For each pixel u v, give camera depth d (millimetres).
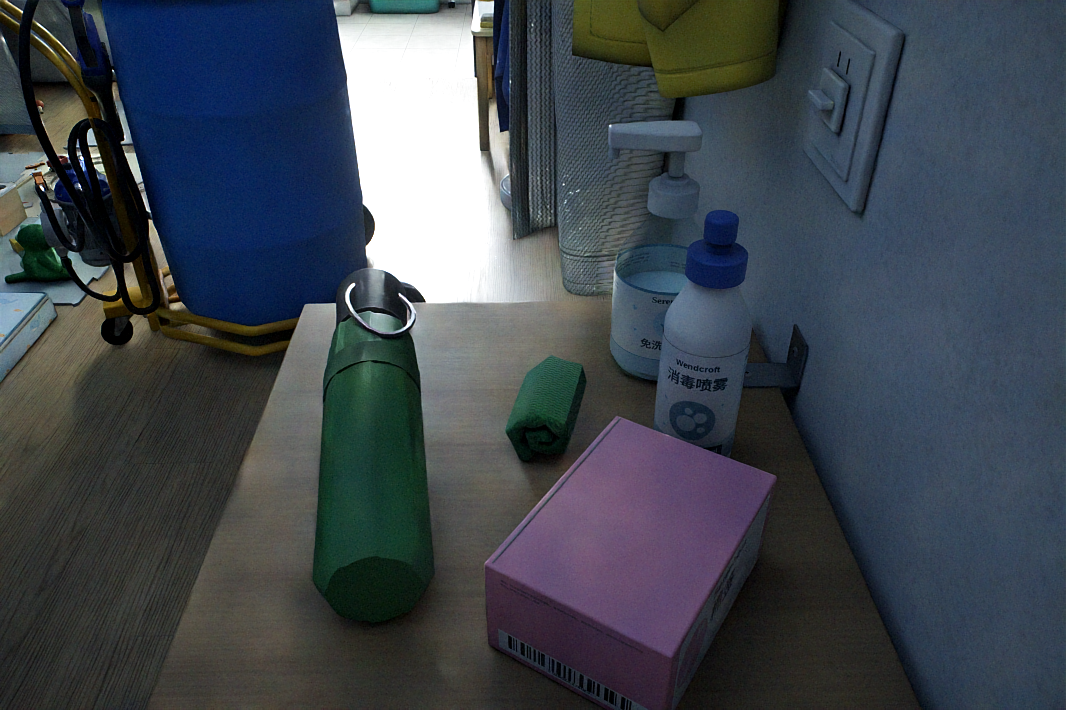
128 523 1715
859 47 393
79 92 1863
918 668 362
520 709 331
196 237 1998
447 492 431
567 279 923
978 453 312
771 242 562
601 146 824
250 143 1877
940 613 342
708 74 480
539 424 434
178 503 1763
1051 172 268
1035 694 280
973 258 314
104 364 2180
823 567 392
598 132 815
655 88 813
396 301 512
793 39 513
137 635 1490
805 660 350
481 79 3290
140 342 2267
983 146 307
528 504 425
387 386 426
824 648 355
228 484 1811
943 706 341
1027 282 281
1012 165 289
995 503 302
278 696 335
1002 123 294
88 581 1590
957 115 324
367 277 520
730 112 665
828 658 351
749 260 616
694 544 336
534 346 544
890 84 376
